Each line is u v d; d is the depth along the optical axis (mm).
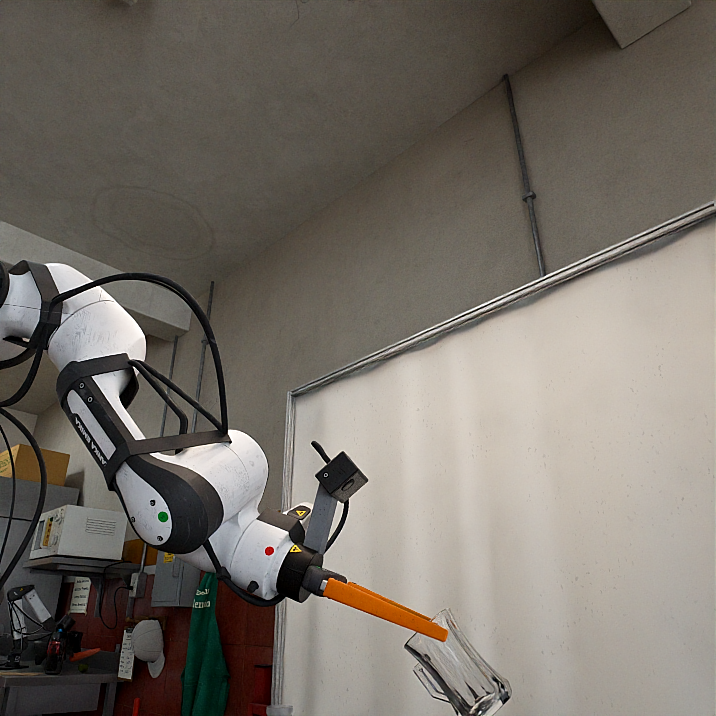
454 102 2169
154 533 551
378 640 1251
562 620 970
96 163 2449
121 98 2139
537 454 1102
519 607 1024
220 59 1994
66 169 2478
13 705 2356
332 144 2365
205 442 622
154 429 3354
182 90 2112
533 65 1989
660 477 915
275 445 2406
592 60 1798
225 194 2641
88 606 3262
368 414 1506
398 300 2124
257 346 2774
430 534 1235
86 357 628
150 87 2097
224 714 2095
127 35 1901
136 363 632
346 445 1521
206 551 635
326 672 1315
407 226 2222
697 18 1562
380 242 2316
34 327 669
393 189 2365
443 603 1158
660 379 967
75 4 1794
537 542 1042
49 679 2470
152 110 2194
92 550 2802
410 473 1316
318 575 592
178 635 2483
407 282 2119
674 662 812
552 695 934
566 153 1761
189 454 604
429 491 1273
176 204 2702
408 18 1857
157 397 3467
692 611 823
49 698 2490
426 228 2136
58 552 2685
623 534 924
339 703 1266
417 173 2281
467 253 1940
